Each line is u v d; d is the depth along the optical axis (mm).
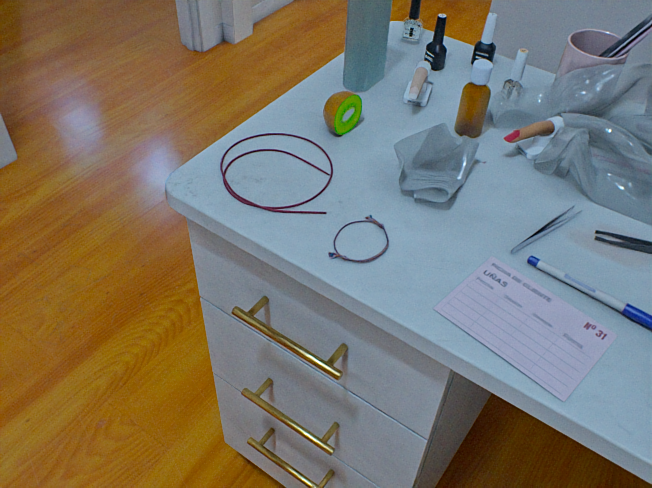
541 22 1733
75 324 1533
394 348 690
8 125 2080
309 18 2668
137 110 2162
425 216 726
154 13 2654
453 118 864
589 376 583
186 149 2022
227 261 798
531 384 575
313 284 671
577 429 556
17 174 1911
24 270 1647
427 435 757
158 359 1472
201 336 1521
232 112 2173
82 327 1528
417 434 773
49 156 1975
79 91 2231
